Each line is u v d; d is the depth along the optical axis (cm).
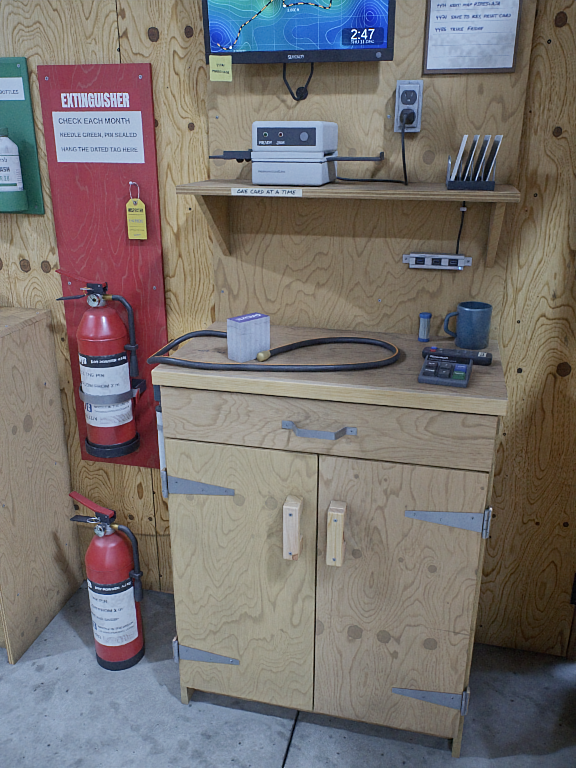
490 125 147.8
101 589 176.8
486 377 137.8
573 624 186.1
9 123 173.6
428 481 135.7
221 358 149.0
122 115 165.9
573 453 169.6
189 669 168.2
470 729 168.0
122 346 177.7
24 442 183.8
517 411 169.3
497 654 192.3
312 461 140.3
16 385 178.1
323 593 150.9
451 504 136.2
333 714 162.3
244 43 147.8
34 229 183.3
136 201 170.9
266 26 145.3
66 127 170.2
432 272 161.4
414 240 159.8
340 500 141.9
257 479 144.9
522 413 169.2
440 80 147.1
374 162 156.0
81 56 164.6
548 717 171.6
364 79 150.5
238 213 167.5
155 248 175.7
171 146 166.9
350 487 140.3
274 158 139.9
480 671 186.2
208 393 140.7
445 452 132.9
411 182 154.8
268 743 164.0
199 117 162.9
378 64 148.9
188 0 154.6
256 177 142.0
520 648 192.5
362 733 166.8
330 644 155.3
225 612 159.3
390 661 153.0
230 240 170.3
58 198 177.3
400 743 164.1
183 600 161.1
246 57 148.8
